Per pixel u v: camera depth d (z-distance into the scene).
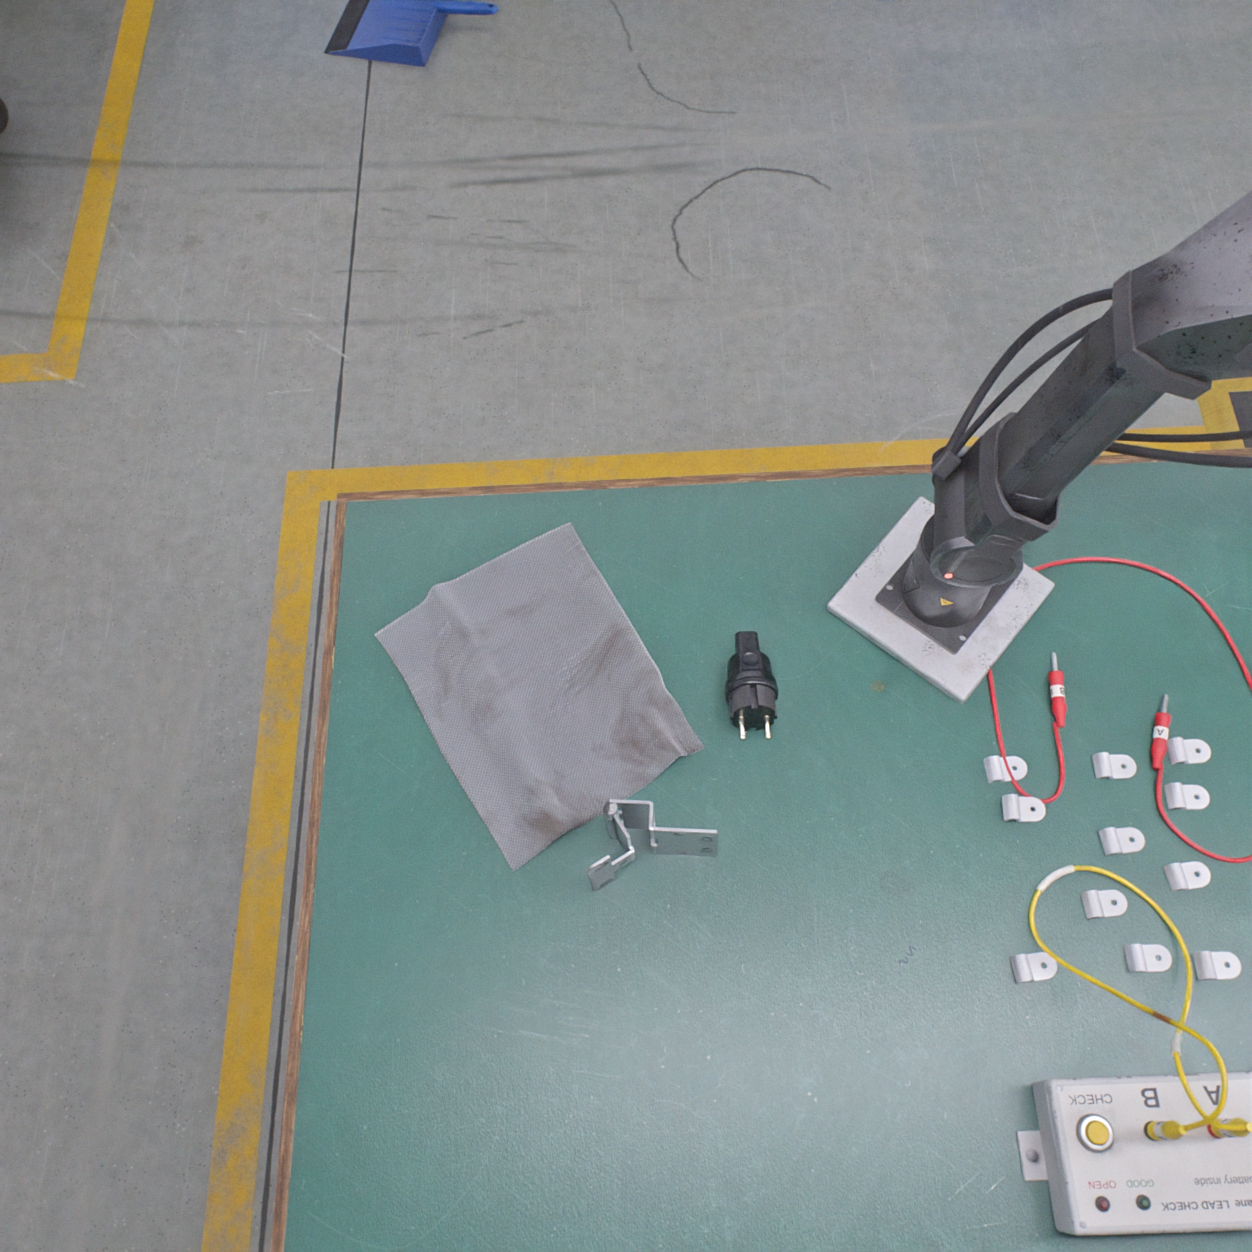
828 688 0.910
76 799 1.680
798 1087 0.788
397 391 1.965
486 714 0.896
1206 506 0.965
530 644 0.934
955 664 0.902
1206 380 0.610
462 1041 0.809
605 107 2.229
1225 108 2.166
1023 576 0.932
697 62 2.272
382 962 0.834
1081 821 0.857
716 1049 0.800
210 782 1.683
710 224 2.095
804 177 2.134
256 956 1.575
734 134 2.186
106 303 2.071
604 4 2.352
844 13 2.314
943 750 0.885
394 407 1.952
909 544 0.948
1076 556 0.950
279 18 2.372
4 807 1.679
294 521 1.864
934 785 0.873
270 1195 1.450
